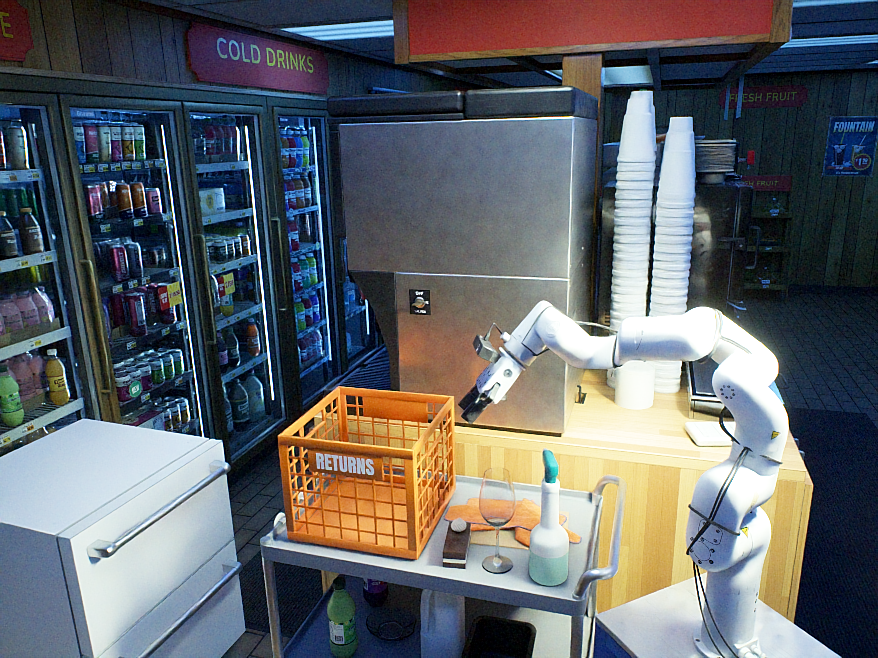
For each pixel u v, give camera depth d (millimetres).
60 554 1730
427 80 6149
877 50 5200
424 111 1695
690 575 1786
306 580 2836
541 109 1606
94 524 1759
